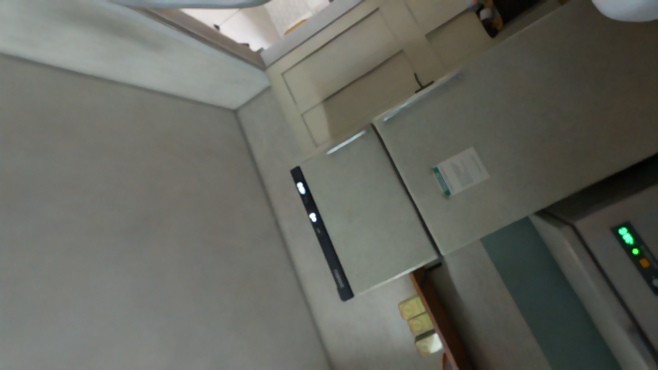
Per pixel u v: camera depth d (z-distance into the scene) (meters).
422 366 1.608
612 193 1.022
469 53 1.628
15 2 0.975
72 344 0.874
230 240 1.570
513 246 1.561
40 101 1.124
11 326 0.793
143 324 1.050
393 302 1.697
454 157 1.052
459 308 1.595
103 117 1.307
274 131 2.090
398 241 1.068
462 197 1.027
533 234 1.542
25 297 0.841
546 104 0.991
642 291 0.874
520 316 1.509
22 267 0.865
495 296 1.554
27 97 1.093
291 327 1.632
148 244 1.201
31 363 0.791
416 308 1.486
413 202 1.096
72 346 0.872
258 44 4.054
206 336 1.216
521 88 1.020
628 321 0.869
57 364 0.829
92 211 1.089
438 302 1.566
